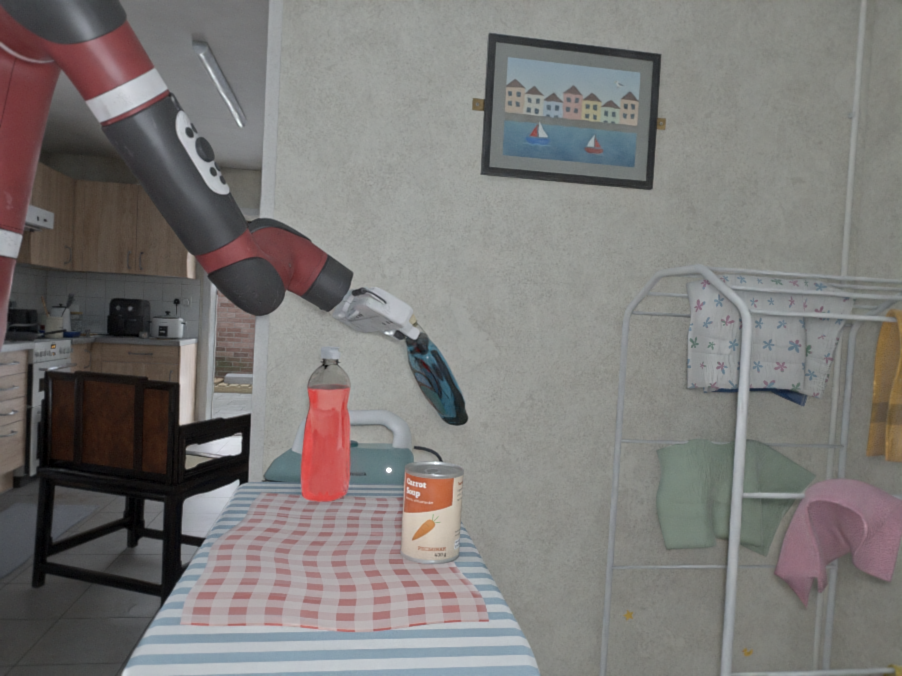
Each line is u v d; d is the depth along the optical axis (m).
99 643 2.268
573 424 1.580
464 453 1.542
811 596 1.698
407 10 1.480
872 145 1.644
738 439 1.057
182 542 3.087
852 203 1.645
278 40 1.440
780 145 1.633
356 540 0.870
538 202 1.545
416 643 0.604
